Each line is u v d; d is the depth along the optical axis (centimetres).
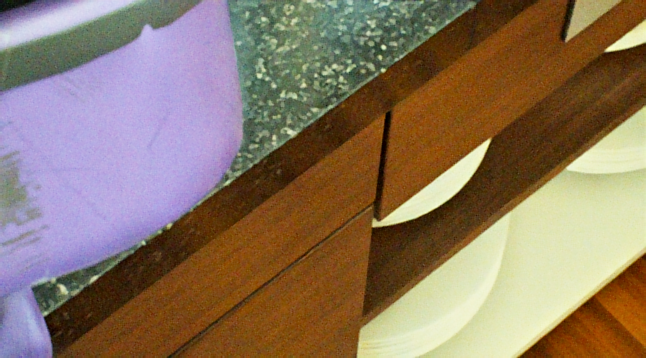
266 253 91.9
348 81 76.8
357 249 101.2
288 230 91.7
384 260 129.6
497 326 157.1
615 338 169.8
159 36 17.7
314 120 75.9
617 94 136.7
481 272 151.4
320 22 78.2
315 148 78.0
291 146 76.0
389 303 129.2
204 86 18.6
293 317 102.0
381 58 77.4
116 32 17.1
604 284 160.9
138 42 17.4
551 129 135.1
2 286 17.0
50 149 16.9
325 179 90.2
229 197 75.4
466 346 156.1
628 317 170.8
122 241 17.7
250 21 78.1
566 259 160.3
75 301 72.2
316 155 78.7
